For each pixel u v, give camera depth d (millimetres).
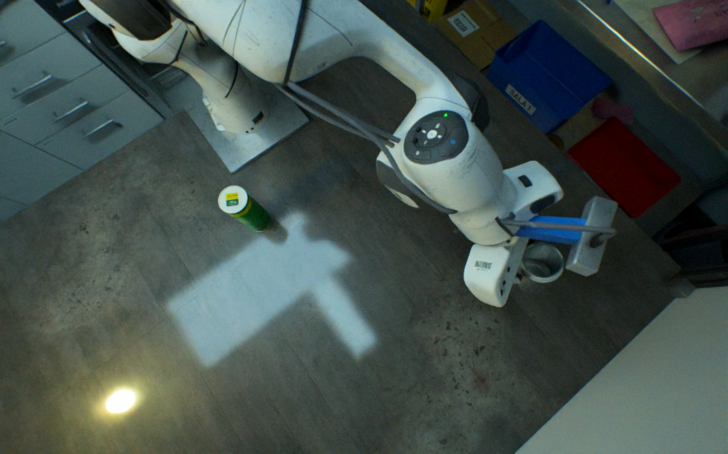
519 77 1403
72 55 1188
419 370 802
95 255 884
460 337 820
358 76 1015
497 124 967
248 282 861
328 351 816
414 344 817
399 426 772
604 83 1422
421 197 369
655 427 562
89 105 1364
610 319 826
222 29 314
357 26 349
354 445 763
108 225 905
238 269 870
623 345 810
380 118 977
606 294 841
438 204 371
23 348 827
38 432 779
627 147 1490
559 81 1583
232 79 778
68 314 846
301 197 918
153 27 364
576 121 1535
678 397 581
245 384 799
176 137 970
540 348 811
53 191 932
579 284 848
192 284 861
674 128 1459
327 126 973
